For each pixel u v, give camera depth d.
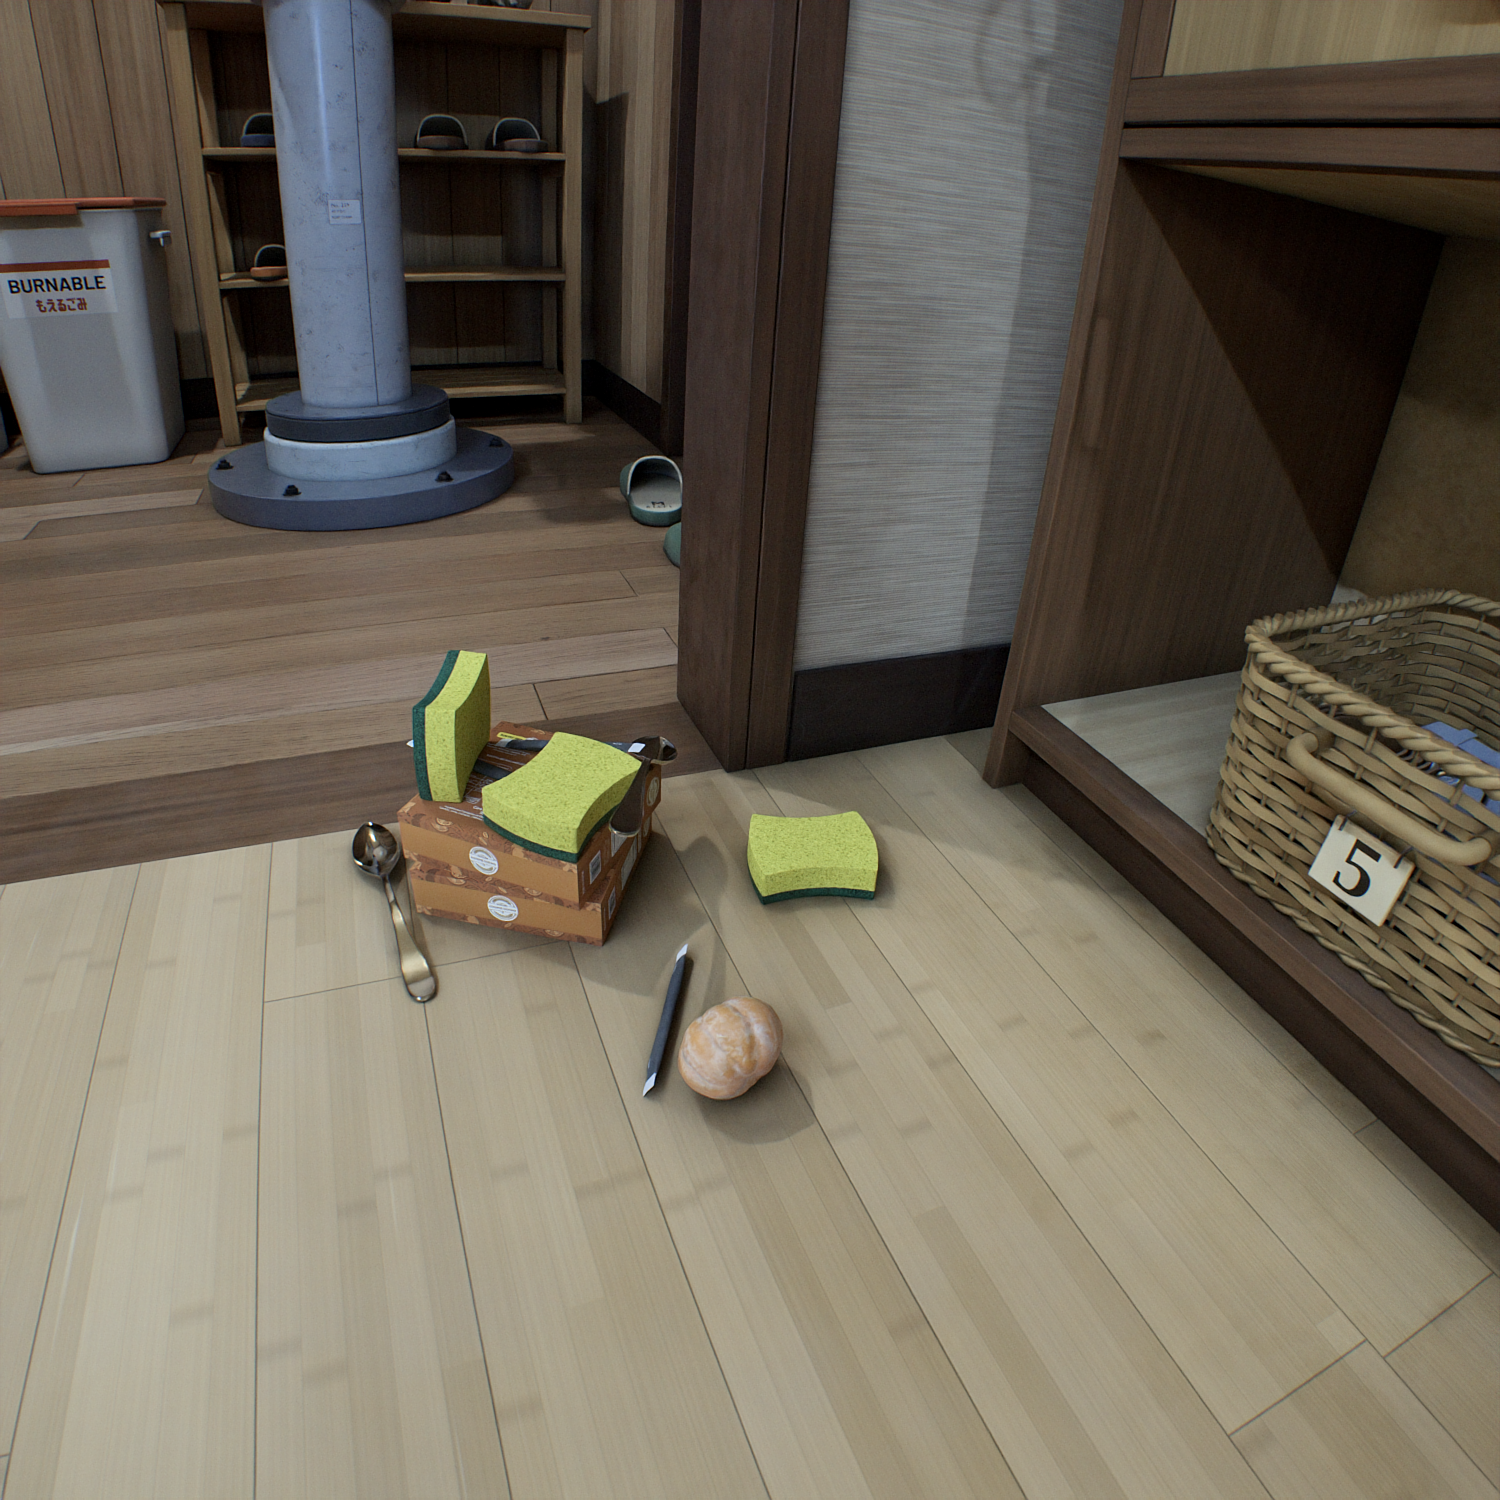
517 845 0.551
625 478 1.407
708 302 0.659
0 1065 0.449
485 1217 0.413
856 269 0.608
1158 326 0.609
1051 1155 0.463
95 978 0.512
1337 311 0.669
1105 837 0.690
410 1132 0.449
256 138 1.392
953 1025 0.542
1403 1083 0.468
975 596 0.791
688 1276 0.396
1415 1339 0.373
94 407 1.405
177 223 1.617
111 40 1.431
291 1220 0.398
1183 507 0.703
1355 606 0.581
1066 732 0.708
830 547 0.710
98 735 0.744
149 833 0.636
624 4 1.557
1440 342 0.700
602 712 0.842
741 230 0.586
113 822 0.643
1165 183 0.556
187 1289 0.363
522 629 0.983
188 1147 0.424
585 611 1.035
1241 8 0.430
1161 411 0.647
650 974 0.564
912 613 0.773
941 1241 0.418
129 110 1.494
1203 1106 0.493
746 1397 0.350
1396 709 0.670
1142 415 0.642
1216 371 0.649
